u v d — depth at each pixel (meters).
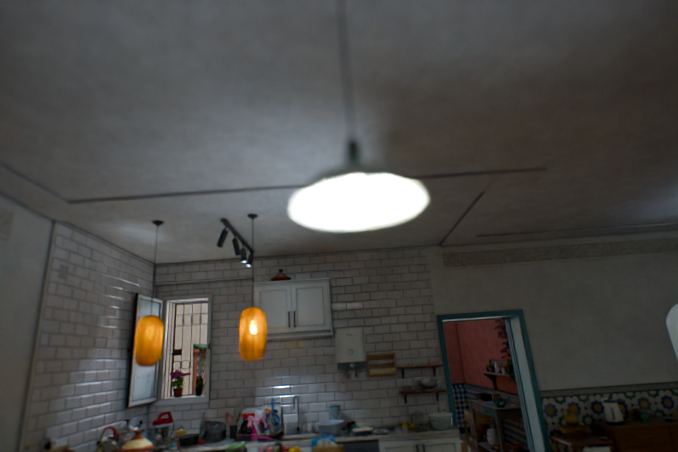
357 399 4.645
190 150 2.523
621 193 3.797
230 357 4.907
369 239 4.736
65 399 3.393
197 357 7.052
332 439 4.056
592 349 4.748
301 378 4.724
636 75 2.097
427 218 4.129
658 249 5.090
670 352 4.719
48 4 1.469
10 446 2.849
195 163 2.689
